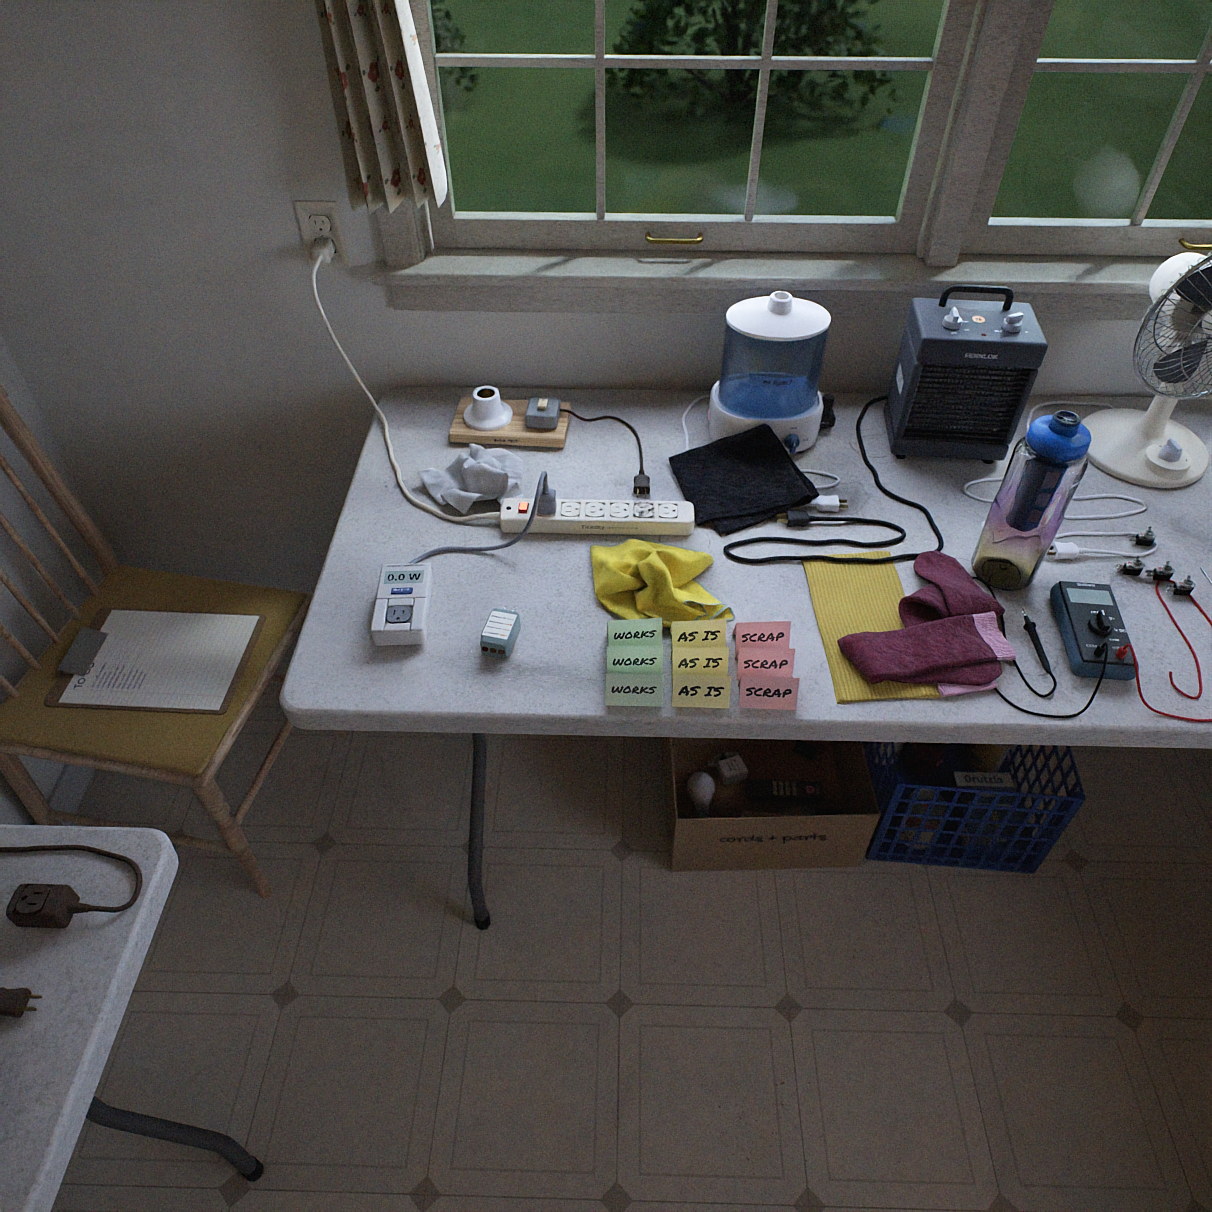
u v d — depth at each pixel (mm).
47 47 1367
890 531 1468
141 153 1473
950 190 1487
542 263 1587
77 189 1517
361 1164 1514
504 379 1757
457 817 1953
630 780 2015
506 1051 1634
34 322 1695
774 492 1496
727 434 1564
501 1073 1609
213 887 1845
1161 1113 1566
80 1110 919
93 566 2029
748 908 1815
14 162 1488
